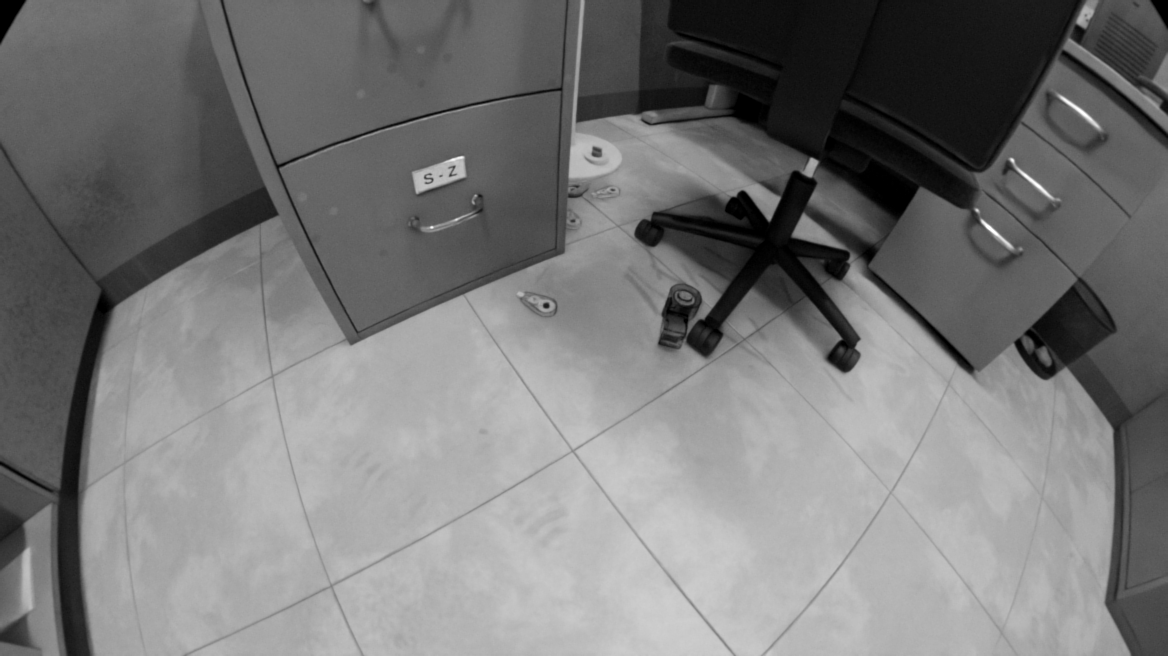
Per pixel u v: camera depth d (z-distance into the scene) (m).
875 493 0.550
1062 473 0.568
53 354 0.366
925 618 0.416
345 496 0.489
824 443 0.603
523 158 0.592
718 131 1.375
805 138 0.365
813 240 0.969
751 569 0.478
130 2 0.272
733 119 1.497
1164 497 0.315
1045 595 0.398
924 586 0.448
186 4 0.368
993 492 0.546
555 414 0.603
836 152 0.453
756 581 0.468
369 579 0.428
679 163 1.145
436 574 0.446
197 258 0.762
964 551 0.478
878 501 0.541
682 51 0.437
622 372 0.659
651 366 0.671
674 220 0.795
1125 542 0.382
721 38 0.355
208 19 0.198
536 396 0.619
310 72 0.314
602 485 0.542
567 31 0.458
